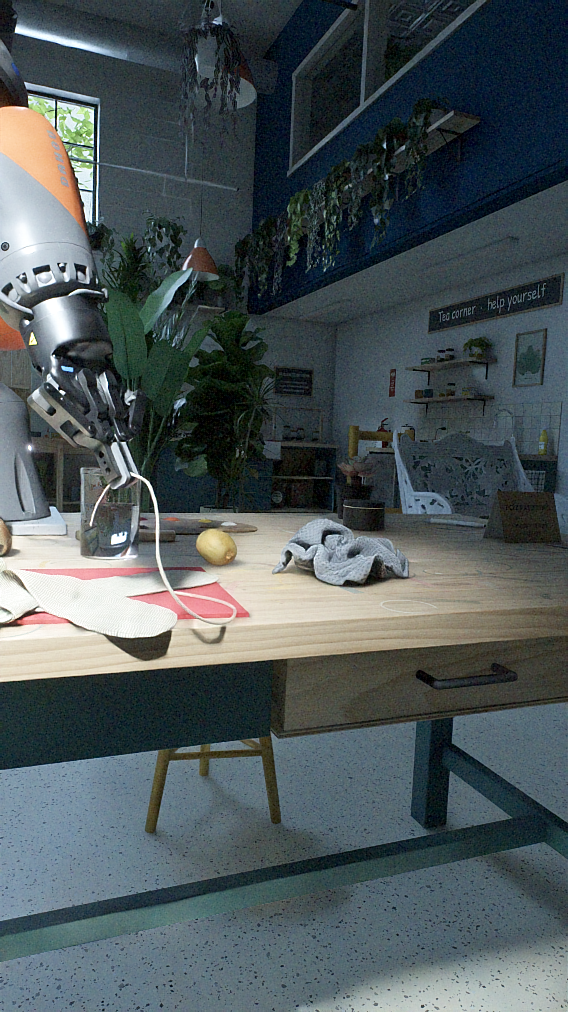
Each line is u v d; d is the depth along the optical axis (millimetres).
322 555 818
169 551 991
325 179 5968
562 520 4470
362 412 8252
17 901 1370
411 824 1713
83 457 7889
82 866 1489
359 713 737
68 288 627
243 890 1127
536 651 819
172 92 7844
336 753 2088
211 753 1659
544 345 5469
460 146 4495
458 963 1256
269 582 804
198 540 890
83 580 732
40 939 1011
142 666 583
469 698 789
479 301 6218
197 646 599
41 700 613
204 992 1165
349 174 5649
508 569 963
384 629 668
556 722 2404
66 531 1102
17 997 1138
